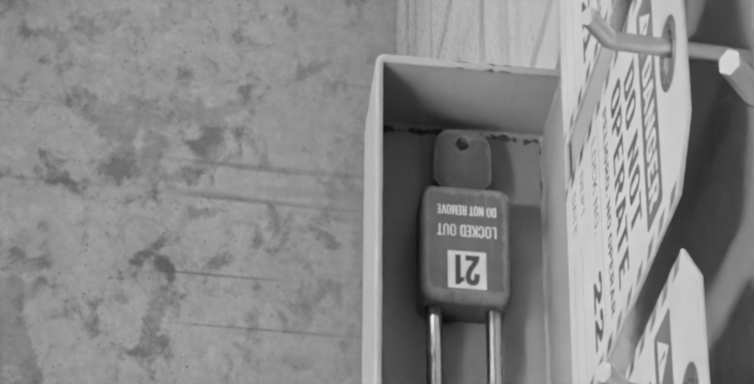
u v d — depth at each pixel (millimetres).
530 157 876
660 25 586
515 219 863
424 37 1439
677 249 648
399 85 853
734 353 576
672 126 566
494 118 871
